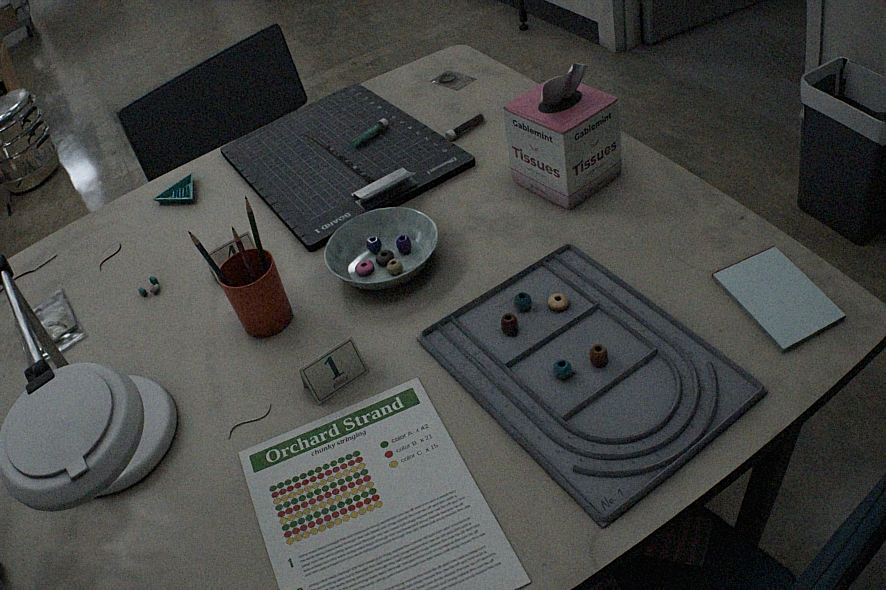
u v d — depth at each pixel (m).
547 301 0.884
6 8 4.772
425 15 3.443
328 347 0.898
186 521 0.746
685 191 0.994
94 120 3.341
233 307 0.907
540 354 0.827
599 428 0.742
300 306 0.961
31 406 0.517
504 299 0.899
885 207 1.813
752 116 2.394
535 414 0.769
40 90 3.897
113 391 0.520
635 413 0.746
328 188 1.123
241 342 0.931
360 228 1.021
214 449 0.812
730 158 2.241
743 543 0.890
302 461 0.779
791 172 2.143
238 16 3.962
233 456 0.801
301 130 1.271
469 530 0.687
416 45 3.201
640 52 2.836
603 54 2.866
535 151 0.988
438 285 0.944
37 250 1.192
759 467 1.007
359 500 0.732
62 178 2.970
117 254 1.129
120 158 2.973
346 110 1.294
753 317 0.803
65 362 0.755
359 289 0.964
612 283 0.887
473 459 0.748
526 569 0.649
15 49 4.794
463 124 1.191
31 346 0.577
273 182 1.165
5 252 2.636
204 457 0.806
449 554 0.672
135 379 0.885
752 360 0.769
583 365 0.805
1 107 2.721
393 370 0.854
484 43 3.102
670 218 0.959
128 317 1.009
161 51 3.824
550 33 3.078
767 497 1.031
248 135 1.296
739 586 0.846
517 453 0.743
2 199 2.978
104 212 1.232
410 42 3.236
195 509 0.756
